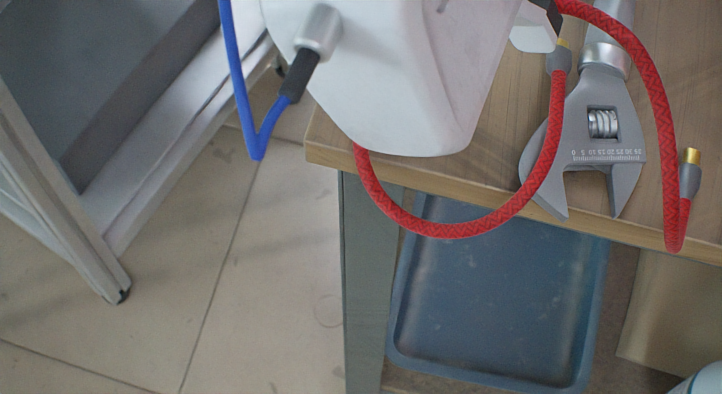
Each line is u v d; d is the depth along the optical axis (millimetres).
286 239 1257
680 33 443
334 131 419
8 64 1083
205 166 1303
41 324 1203
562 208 394
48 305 1215
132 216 1119
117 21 1107
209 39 1214
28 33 1103
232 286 1228
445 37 261
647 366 895
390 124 268
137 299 1220
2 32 1104
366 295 632
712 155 414
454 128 266
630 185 398
